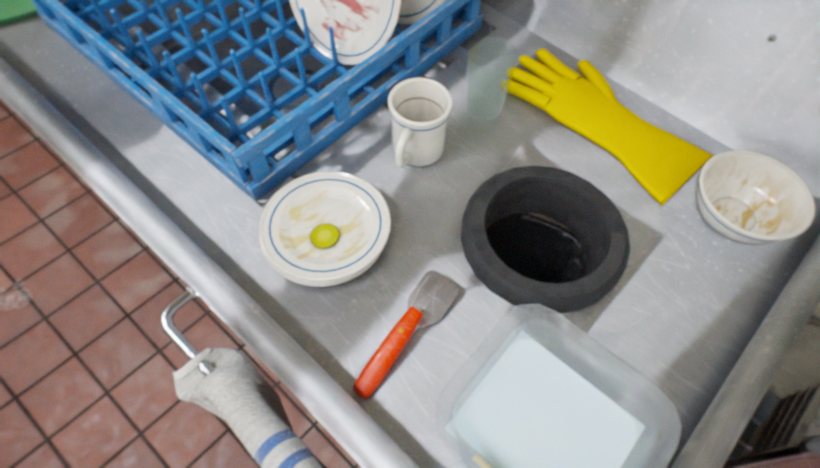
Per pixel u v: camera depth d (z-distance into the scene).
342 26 0.844
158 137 0.792
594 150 0.810
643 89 0.868
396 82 0.831
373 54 0.756
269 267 0.691
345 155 0.789
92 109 0.813
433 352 0.641
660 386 0.631
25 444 1.378
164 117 0.774
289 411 1.432
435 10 0.808
